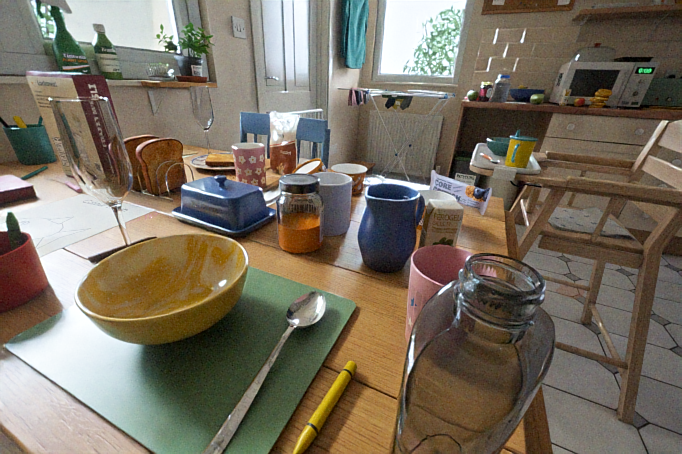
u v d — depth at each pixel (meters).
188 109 1.350
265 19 1.768
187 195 0.528
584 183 0.823
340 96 2.680
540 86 2.420
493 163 0.980
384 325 0.332
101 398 0.240
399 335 0.320
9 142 0.865
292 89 2.153
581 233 0.956
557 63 2.320
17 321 0.316
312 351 0.290
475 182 2.452
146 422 0.225
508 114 2.592
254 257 0.447
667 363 1.226
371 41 2.833
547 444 0.256
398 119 2.843
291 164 0.794
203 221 0.527
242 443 0.215
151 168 0.609
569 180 0.836
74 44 0.937
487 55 2.487
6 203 0.587
